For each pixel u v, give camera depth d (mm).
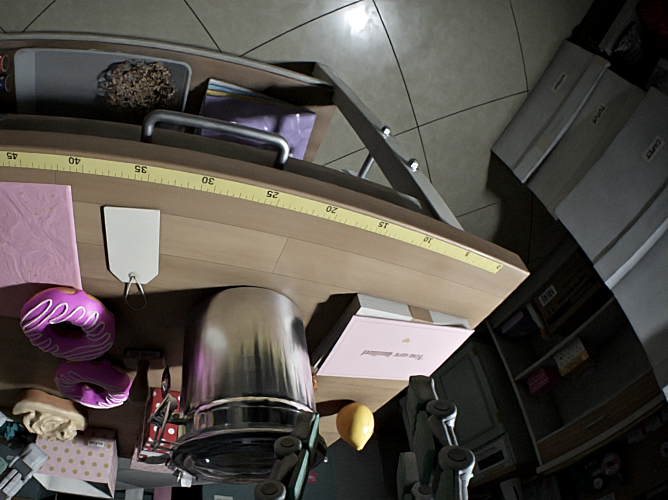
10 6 661
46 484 677
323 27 757
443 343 381
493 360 1728
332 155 1091
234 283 345
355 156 1086
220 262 323
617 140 490
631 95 403
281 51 826
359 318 348
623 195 505
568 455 1088
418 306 363
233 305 333
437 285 336
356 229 287
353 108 615
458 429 1765
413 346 386
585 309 1179
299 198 266
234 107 709
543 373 1361
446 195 1169
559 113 675
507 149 907
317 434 213
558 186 739
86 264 324
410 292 346
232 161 267
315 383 461
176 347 433
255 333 313
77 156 236
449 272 320
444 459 121
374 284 340
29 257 314
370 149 550
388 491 2757
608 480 998
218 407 279
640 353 990
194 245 307
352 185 366
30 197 261
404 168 455
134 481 1484
